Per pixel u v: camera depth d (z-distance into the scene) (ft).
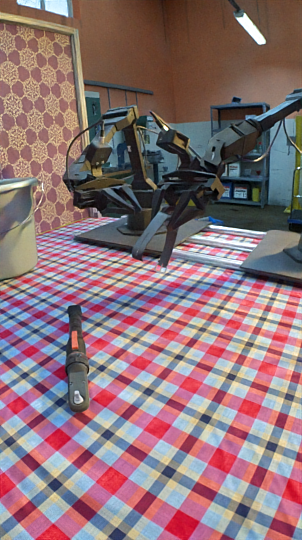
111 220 4.454
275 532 0.631
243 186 16.152
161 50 15.871
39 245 3.611
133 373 1.431
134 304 2.071
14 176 3.607
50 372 1.487
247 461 0.899
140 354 1.564
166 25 15.780
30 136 3.648
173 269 2.564
